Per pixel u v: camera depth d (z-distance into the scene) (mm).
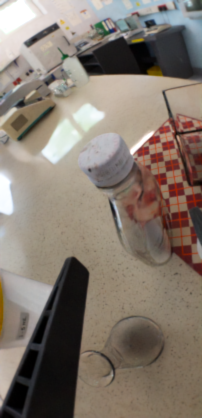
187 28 1246
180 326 147
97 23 1890
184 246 187
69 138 447
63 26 1834
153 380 122
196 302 153
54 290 65
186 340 135
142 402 107
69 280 71
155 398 105
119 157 82
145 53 2047
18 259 315
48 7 1449
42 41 1493
